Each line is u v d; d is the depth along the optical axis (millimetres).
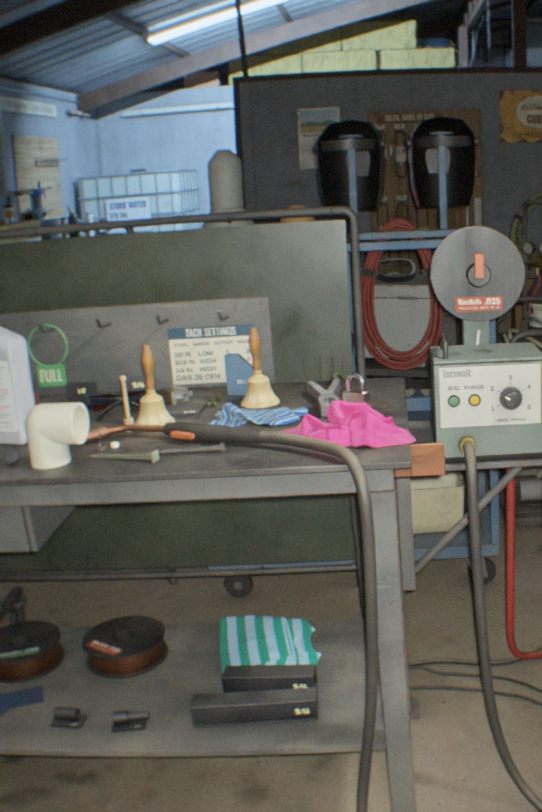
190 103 9710
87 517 2322
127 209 8948
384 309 3138
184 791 1832
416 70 6259
